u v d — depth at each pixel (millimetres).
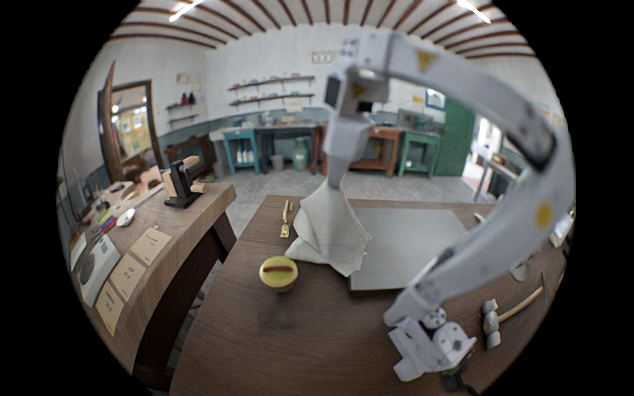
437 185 2358
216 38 1565
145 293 104
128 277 100
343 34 1808
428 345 77
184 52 1432
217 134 2556
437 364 53
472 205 369
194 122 2409
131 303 70
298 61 2171
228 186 368
